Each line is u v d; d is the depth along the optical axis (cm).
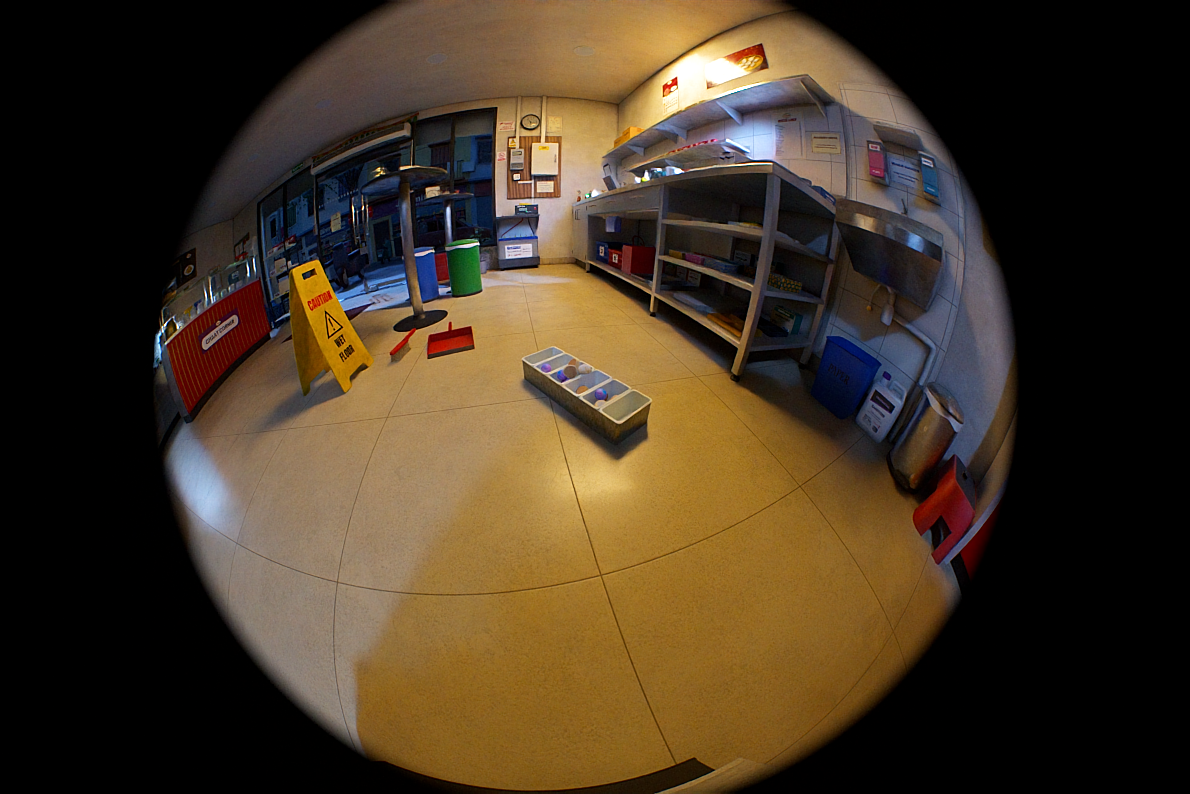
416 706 13.1
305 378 82.2
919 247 23.8
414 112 167.9
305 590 22.5
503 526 50.5
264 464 45.3
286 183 125.0
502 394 91.1
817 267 95.1
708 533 48.9
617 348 123.5
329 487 49.0
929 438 33.3
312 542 33.7
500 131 228.2
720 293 171.8
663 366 110.4
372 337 140.4
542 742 12.7
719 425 79.1
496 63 115.0
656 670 25.6
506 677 23.9
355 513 45.3
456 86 141.7
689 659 26.5
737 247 149.4
